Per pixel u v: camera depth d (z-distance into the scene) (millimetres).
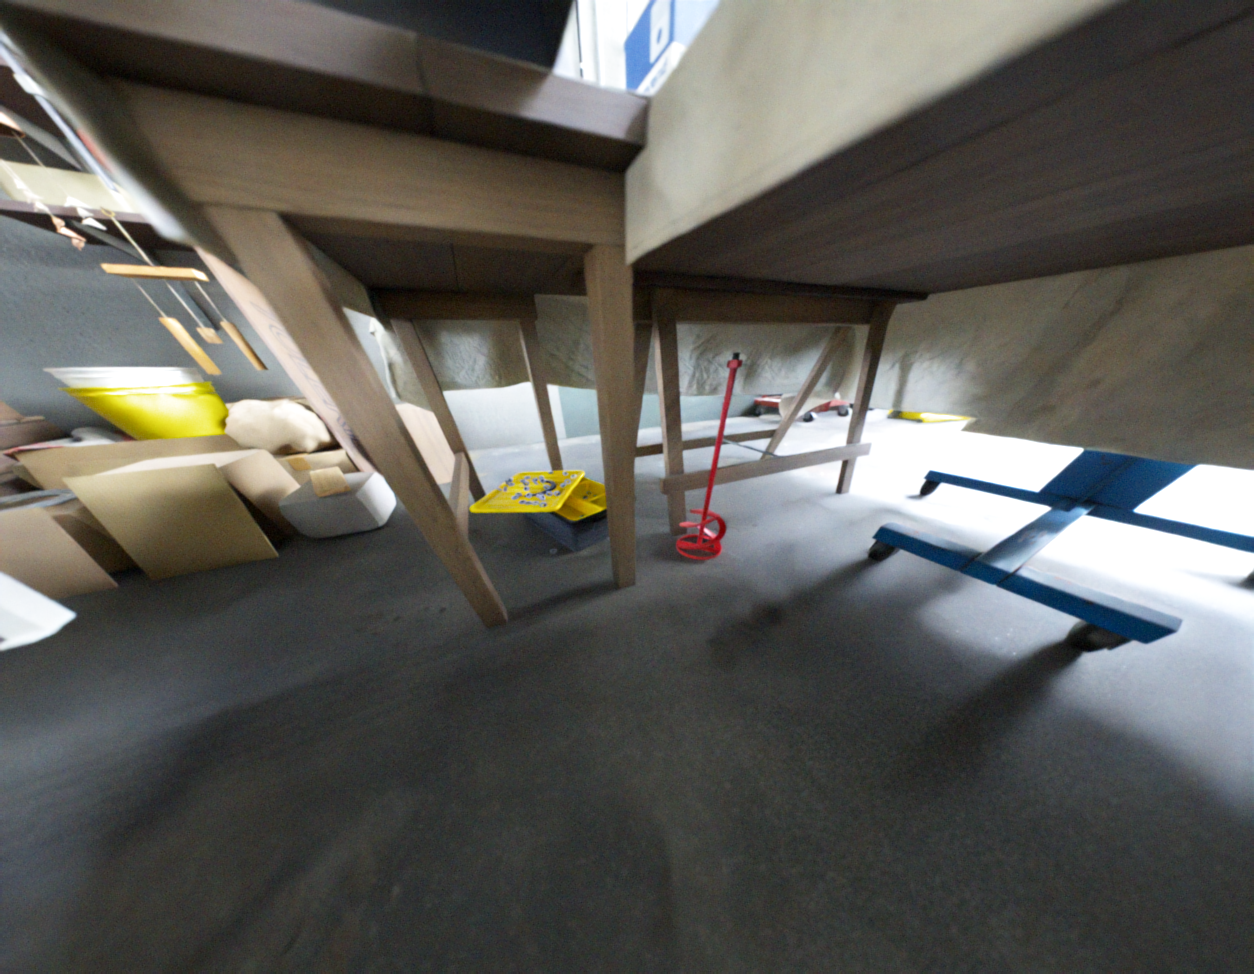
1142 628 427
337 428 1036
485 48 215
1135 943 250
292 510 788
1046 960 244
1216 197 339
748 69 153
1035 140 237
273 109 186
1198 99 202
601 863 298
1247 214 387
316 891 287
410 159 215
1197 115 216
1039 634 522
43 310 953
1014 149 247
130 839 322
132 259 965
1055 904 268
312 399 984
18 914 279
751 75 153
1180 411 607
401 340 681
